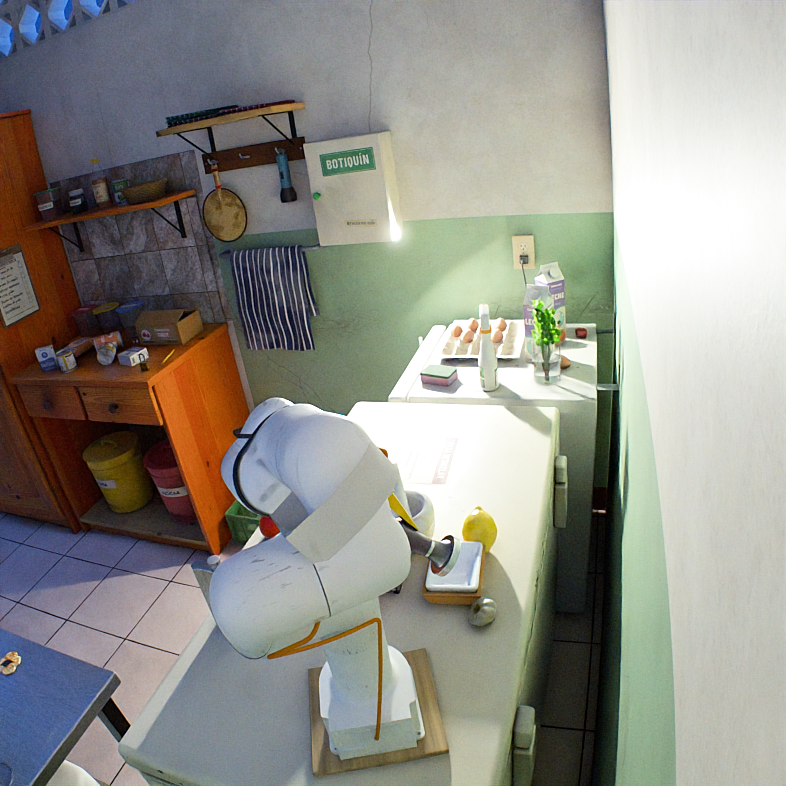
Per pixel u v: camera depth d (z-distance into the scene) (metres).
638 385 0.925
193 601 2.201
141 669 1.902
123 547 2.544
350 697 0.720
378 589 0.482
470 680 0.823
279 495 0.575
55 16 2.107
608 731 0.998
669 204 0.525
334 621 0.641
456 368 1.731
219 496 2.451
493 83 1.772
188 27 1.937
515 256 1.974
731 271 0.292
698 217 0.381
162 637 2.038
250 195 2.191
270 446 0.547
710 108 0.313
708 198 0.343
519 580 0.993
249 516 2.588
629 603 0.868
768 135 0.210
